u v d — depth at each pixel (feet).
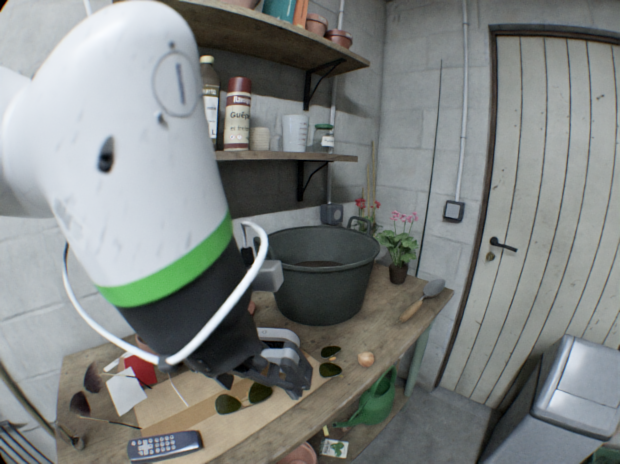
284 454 0.976
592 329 2.361
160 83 0.202
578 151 2.238
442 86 3.005
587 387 1.499
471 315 3.678
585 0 1.288
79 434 0.432
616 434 1.552
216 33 1.314
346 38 2.162
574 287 2.539
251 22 1.270
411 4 2.862
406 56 3.215
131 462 0.498
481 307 3.544
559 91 2.187
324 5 2.289
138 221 0.230
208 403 1.138
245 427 1.050
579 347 1.772
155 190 0.242
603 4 1.138
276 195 2.657
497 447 2.101
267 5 1.570
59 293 0.898
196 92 0.283
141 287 0.257
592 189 2.210
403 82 3.370
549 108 2.349
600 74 1.720
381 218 4.194
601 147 2.009
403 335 2.126
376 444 3.050
